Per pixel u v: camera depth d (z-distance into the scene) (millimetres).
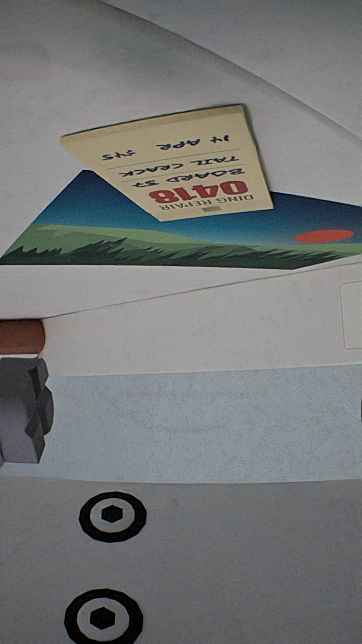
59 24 101
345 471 553
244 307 610
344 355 532
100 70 126
